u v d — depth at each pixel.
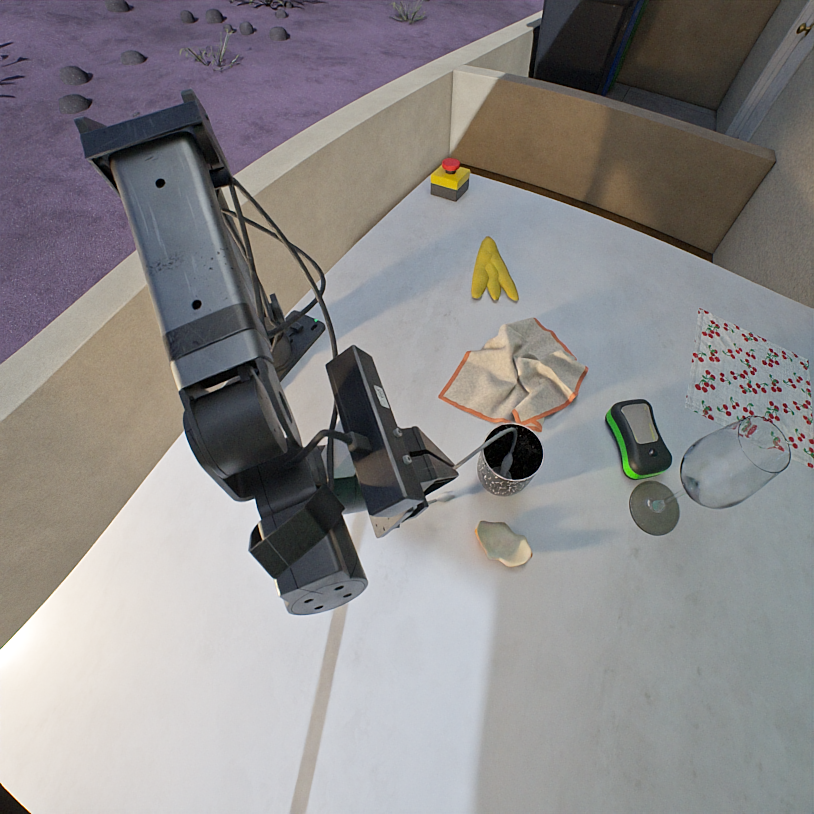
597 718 0.374
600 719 0.373
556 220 0.844
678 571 0.460
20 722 0.362
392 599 0.453
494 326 0.676
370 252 0.777
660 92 3.610
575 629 0.429
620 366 0.634
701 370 0.631
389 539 0.492
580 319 0.687
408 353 0.645
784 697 0.377
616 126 1.859
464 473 0.540
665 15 3.114
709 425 0.575
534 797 0.337
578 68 2.555
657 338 0.668
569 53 2.499
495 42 2.440
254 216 1.344
